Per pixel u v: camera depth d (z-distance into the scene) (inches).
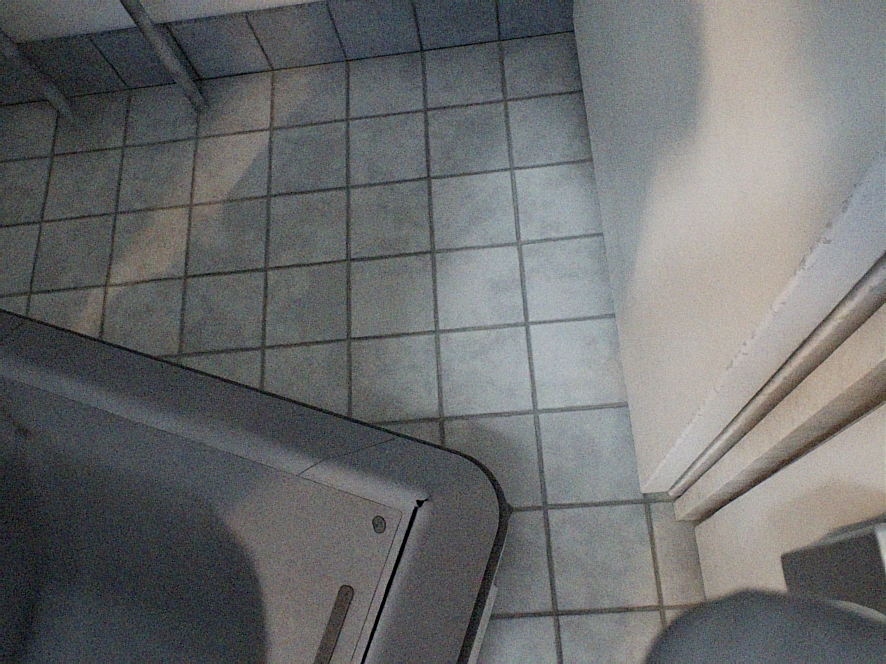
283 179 37.51
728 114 13.12
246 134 38.79
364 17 36.82
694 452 21.78
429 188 36.35
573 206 34.92
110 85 40.42
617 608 28.74
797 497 16.82
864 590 10.90
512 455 31.22
